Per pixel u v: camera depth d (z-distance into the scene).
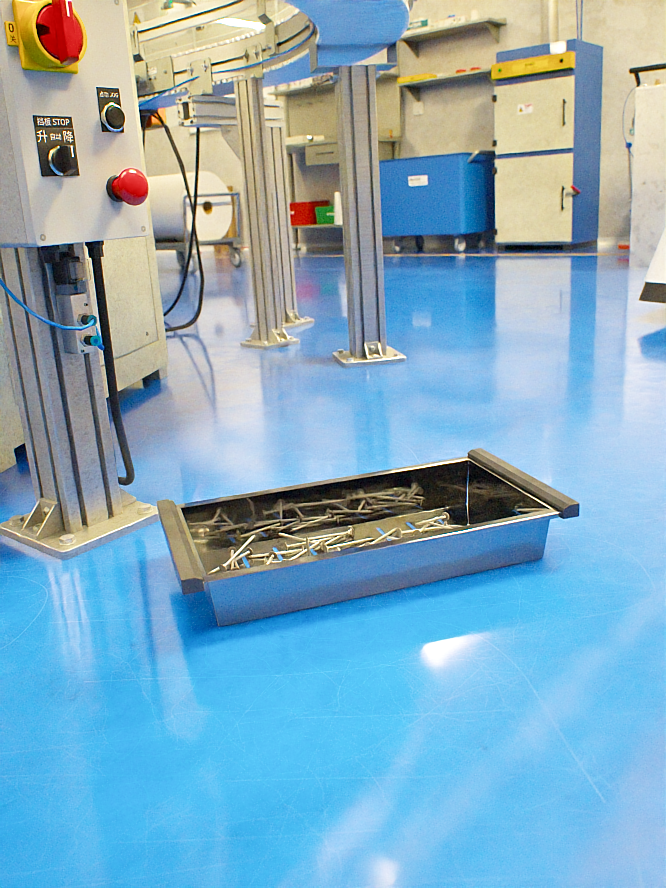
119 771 0.582
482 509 1.003
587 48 4.884
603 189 5.342
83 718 0.647
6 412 1.305
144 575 0.898
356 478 0.989
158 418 1.579
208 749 0.600
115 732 0.627
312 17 1.501
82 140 0.839
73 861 0.501
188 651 0.737
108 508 1.050
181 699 0.665
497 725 0.606
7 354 1.309
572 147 4.910
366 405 1.576
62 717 0.650
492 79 5.073
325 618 0.780
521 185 5.176
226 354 2.222
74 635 0.777
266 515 0.962
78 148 0.837
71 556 0.955
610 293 2.969
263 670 0.699
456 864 0.481
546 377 1.712
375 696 0.652
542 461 1.188
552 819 0.511
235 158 7.395
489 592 0.810
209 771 0.577
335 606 0.802
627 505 1.005
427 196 5.486
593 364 1.808
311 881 0.476
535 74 4.943
